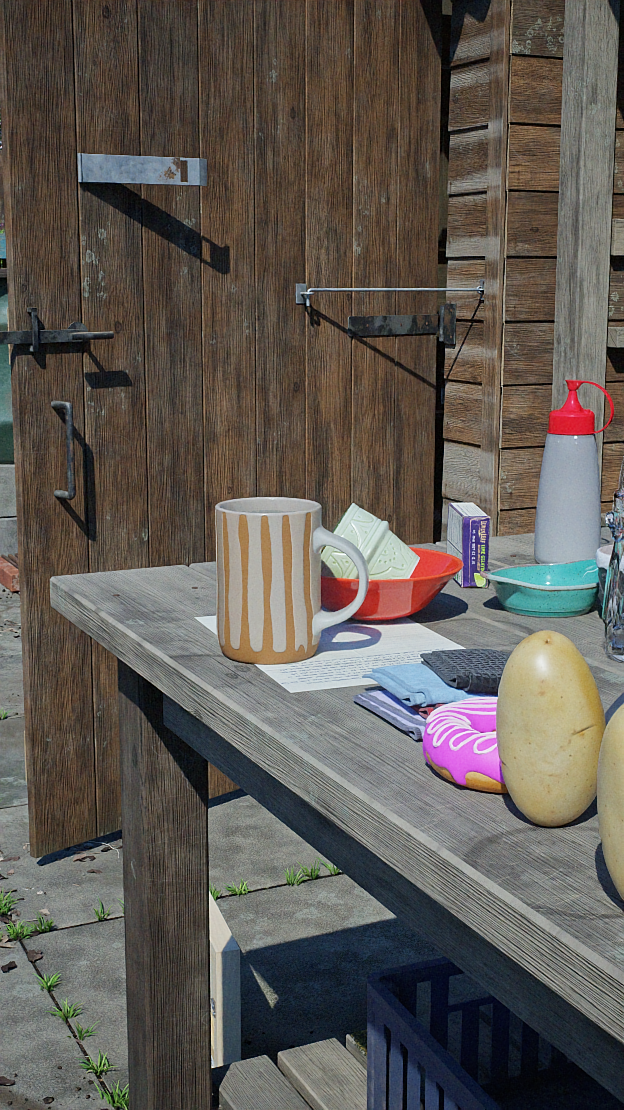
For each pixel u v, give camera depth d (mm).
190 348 2720
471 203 3103
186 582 1421
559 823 781
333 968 2257
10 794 3018
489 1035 1600
